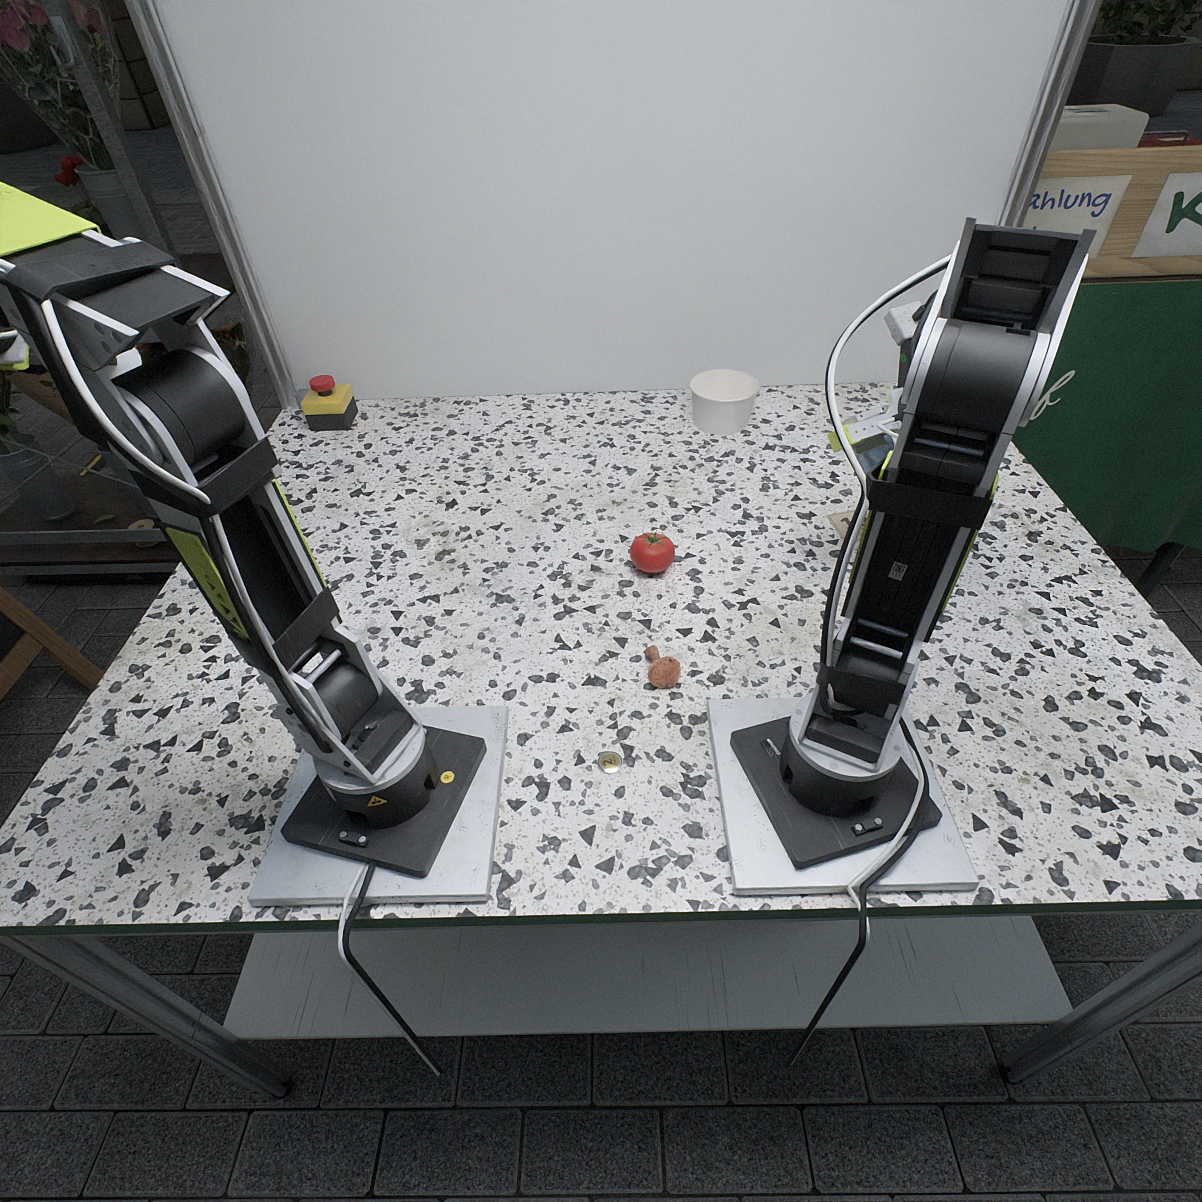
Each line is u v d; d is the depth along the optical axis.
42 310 0.320
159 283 0.356
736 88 0.964
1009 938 1.050
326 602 0.527
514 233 1.088
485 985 1.024
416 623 0.848
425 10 0.903
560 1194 1.026
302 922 0.593
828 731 0.573
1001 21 0.917
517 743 0.715
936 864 0.594
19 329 0.352
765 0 0.900
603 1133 1.075
